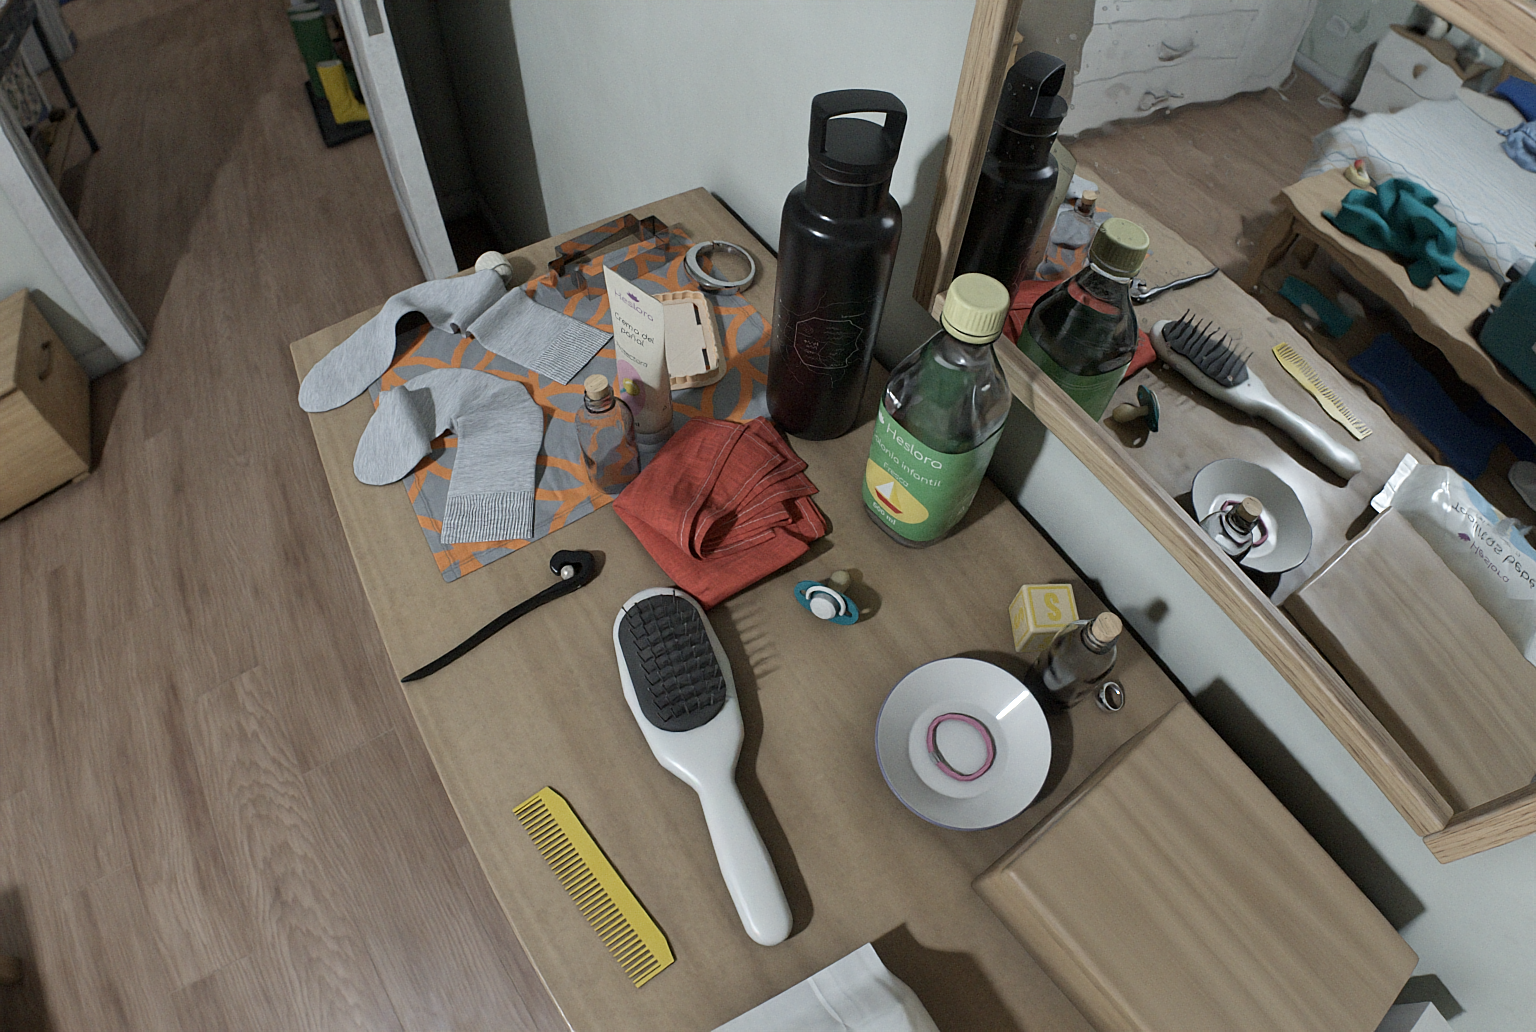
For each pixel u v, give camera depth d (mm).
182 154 2264
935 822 420
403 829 1154
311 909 1055
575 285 667
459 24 1455
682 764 437
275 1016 945
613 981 377
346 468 553
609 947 388
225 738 1194
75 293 1465
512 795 432
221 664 1272
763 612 515
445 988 1020
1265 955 324
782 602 521
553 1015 1019
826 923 406
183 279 1874
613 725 463
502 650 484
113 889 1000
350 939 1039
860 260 449
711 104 718
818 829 437
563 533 537
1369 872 418
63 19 2844
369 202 2095
